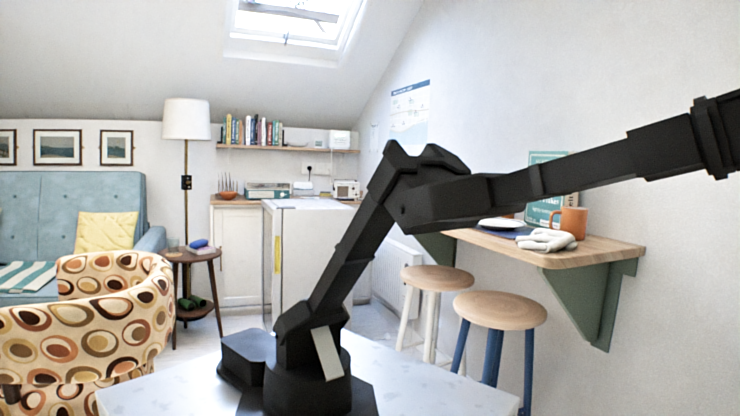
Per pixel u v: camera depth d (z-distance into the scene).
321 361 0.495
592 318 1.133
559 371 1.316
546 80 1.384
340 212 2.091
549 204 1.257
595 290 1.119
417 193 0.284
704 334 0.850
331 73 2.687
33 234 2.087
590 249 0.979
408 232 0.302
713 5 0.799
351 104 3.058
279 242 1.981
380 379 0.632
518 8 1.498
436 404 0.564
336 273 0.433
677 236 0.940
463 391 0.599
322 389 0.485
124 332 0.997
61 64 2.100
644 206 1.037
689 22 0.870
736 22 0.750
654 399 0.965
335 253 0.433
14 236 2.040
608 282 1.136
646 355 1.007
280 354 0.512
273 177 3.024
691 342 0.882
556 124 1.349
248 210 2.569
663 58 0.956
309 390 0.481
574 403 1.240
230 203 2.482
